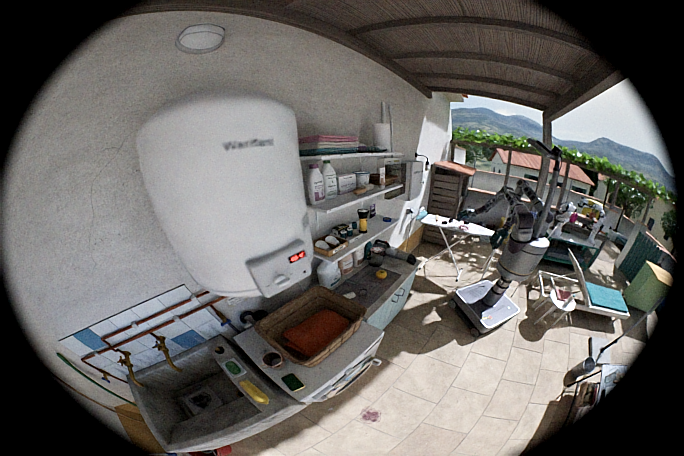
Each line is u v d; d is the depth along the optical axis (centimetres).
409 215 221.9
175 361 49.1
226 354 62.4
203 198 26.9
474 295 150.7
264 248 37.0
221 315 71.6
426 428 42.2
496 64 53.6
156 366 40.6
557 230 168.9
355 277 126.5
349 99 92.0
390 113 123.5
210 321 69.7
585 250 144.7
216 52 32.5
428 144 211.6
